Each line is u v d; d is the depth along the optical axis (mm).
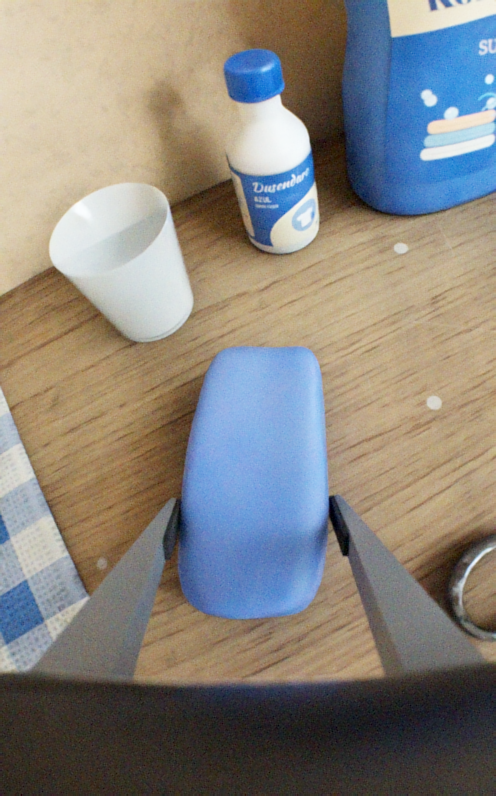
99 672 93
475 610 165
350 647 169
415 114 191
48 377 248
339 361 221
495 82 180
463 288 225
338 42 242
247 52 177
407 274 235
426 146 206
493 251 232
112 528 206
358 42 180
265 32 223
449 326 218
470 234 239
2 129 210
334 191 268
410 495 189
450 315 220
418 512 186
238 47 225
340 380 217
